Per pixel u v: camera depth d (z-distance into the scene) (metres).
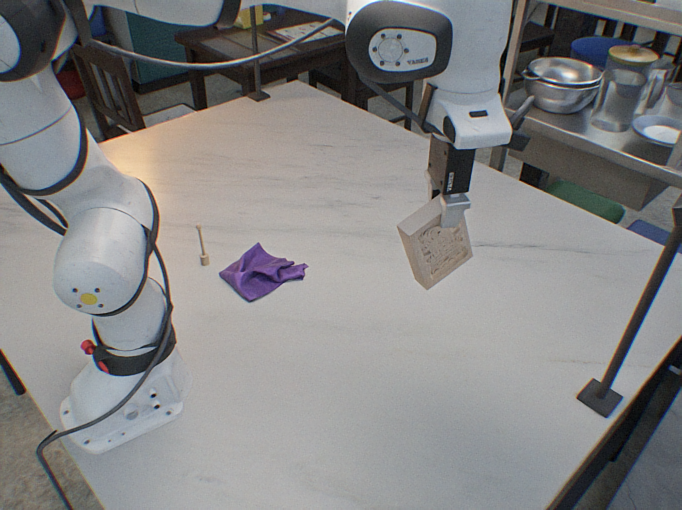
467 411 1.011
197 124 1.867
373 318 1.187
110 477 0.896
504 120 0.633
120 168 1.635
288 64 2.487
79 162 0.706
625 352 0.946
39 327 1.143
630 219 2.847
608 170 1.718
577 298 1.251
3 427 1.827
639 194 1.680
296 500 0.874
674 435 1.204
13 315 1.167
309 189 1.573
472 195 1.570
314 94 2.081
